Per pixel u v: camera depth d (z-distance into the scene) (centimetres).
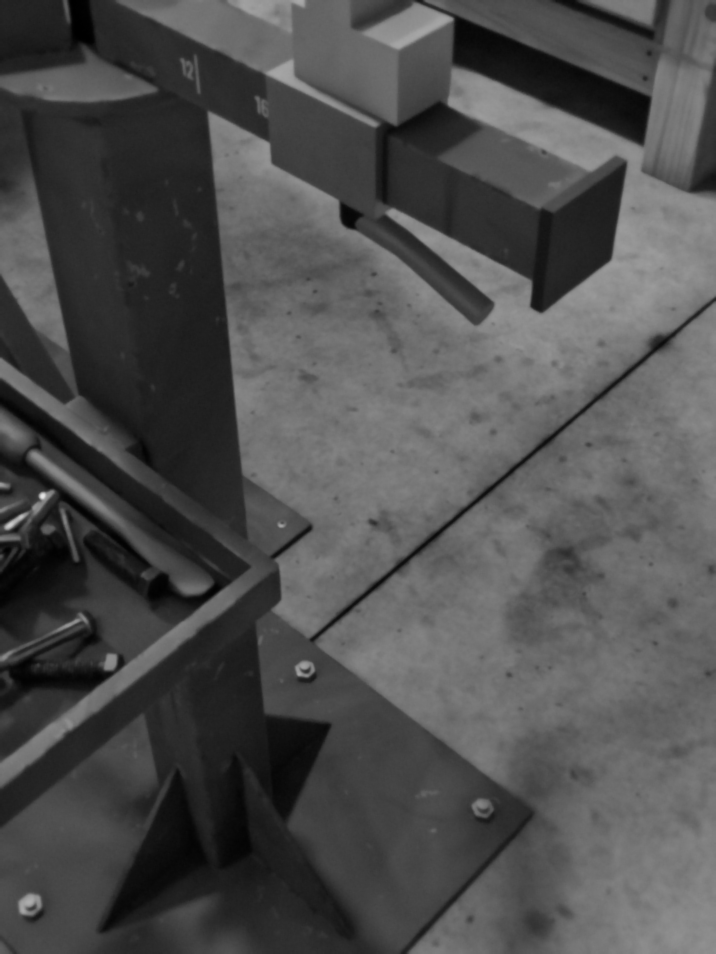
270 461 161.5
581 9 197.4
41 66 67.1
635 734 134.2
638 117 216.0
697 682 138.5
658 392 169.8
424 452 162.4
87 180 71.6
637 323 179.4
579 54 204.2
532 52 231.0
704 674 139.2
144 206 73.1
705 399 168.8
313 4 55.0
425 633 143.2
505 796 128.4
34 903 119.4
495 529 153.6
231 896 121.4
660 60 191.5
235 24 62.8
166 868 122.4
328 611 145.3
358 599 146.8
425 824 126.4
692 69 188.6
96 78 66.2
